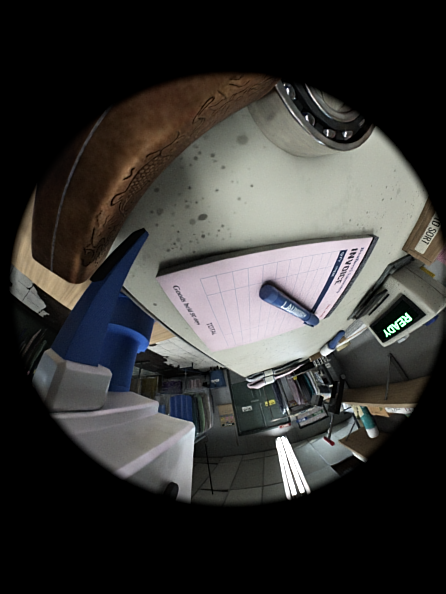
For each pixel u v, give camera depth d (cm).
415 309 9.9
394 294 13.8
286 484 61.9
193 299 9.1
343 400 47.3
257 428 244.5
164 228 6.0
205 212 6.0
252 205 6.1
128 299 22.0
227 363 27.2
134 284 8.0
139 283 8.1
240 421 268.1
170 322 12.0
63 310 101.6
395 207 6.4
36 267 11.5
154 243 6.5
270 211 6.5
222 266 7.6
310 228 7.5
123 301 21.1
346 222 7.4
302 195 5.9
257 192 5.6
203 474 125.4
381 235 8.8
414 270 12.3
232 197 5.6
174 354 239.9
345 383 64.4
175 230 6.3
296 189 5.6
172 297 8.5
